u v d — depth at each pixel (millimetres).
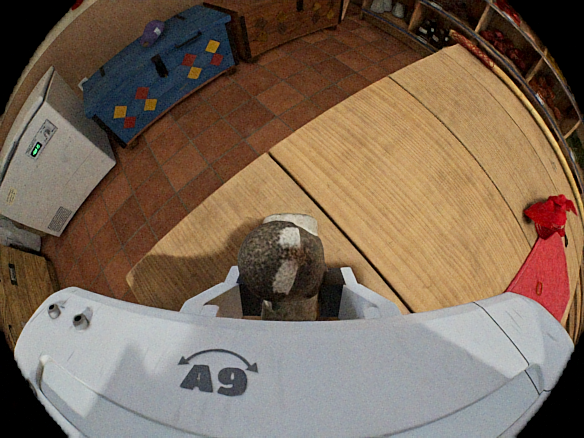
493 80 286
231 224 220
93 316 50
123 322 52
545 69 475
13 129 370
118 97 833
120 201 1114
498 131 250
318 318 199
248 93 1257
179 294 205
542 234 198
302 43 1384
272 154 238
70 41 501
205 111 1233
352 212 221
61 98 615
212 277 209
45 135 552
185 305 76
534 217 190
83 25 486
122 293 990
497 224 214
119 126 979
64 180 845
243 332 56
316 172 231
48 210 833
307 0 1022
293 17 1121
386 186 227
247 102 1238
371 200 223
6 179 396
